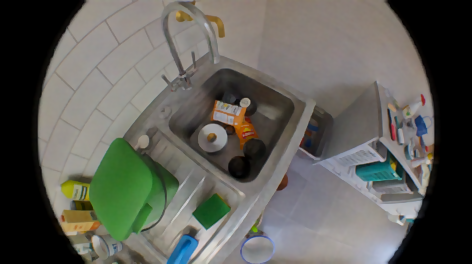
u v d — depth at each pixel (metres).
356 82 0.790
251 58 1.159
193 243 0.275
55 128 0.142
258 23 0.854
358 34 0.497
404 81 0.405
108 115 0.334
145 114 0.479
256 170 0.481
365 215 0.960
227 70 0.582
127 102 0.391
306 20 0.685
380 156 0.604
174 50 0.346
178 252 0.237
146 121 0.461
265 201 0.358
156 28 0.318
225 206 0.325
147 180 0.201
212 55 0.269
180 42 0.449
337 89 0.988
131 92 0.387
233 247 0.300
